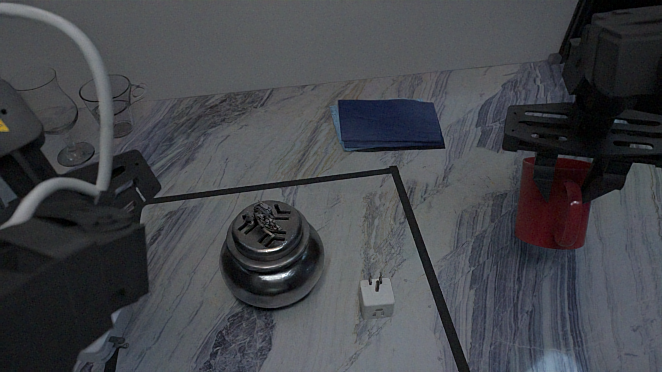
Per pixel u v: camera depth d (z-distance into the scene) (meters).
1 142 0.277
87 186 0.283
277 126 0.814
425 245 0.626
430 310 0.557
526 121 0.446
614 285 0.578
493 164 0.737
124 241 0.250
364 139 0.763
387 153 0.759
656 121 0.418
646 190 0.692
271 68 0.866
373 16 0.823
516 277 0.588
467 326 0.542
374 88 0.894
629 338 0.528
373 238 0.636
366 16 0.821
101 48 0.786
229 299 0.572
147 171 0.376
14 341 0.193
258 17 0.790
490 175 0.719
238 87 0.885
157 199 0.694
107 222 0.259
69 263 0.216
